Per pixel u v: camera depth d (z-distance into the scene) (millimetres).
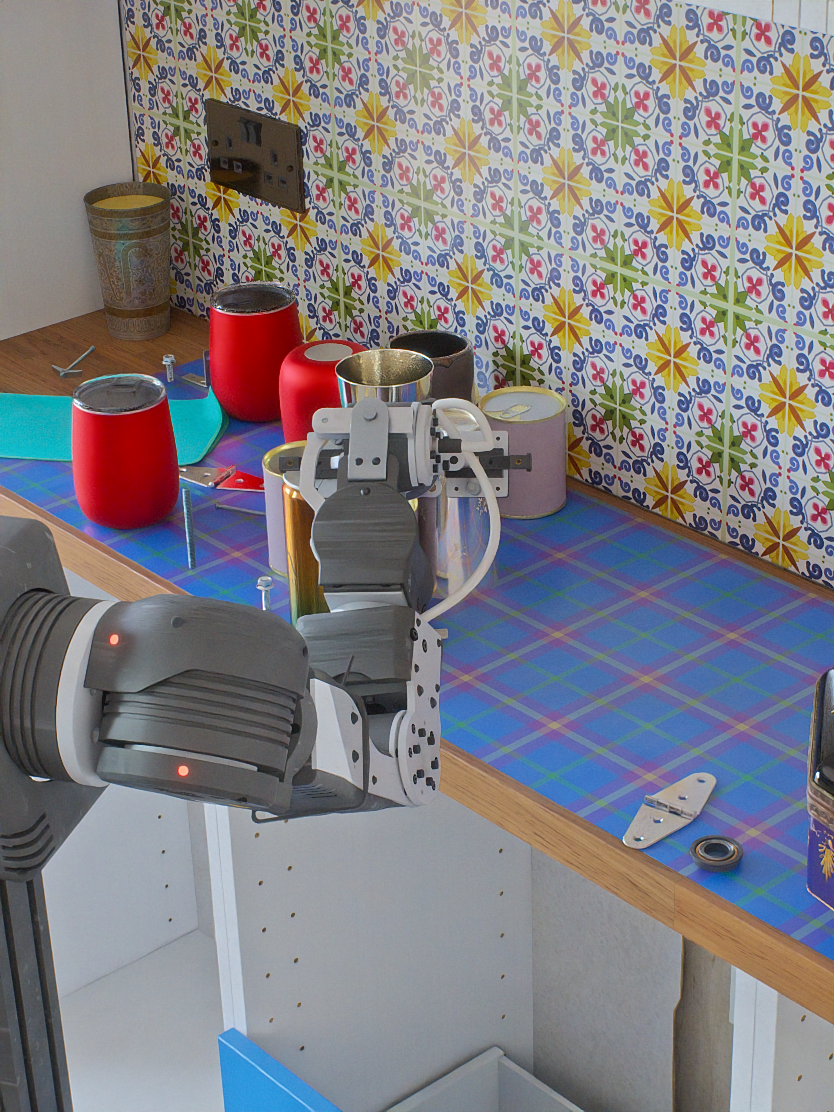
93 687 1166
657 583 1836
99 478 1918
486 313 2036
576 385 1974
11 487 2036
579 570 1860
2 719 1175
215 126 2251
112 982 2723
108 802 2647
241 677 1147
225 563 1891
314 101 2127
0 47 2246
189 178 2327
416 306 2110
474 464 1472
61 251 2374
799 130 1689
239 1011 2029
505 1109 2269
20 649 1175
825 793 1403
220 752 1143
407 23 1989
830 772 1406
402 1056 2192
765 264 1759
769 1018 1464
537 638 1762
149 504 1932
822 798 1406
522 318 2000
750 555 1889
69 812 1235
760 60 1696
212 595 1841
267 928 2005
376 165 2087
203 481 2030
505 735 1637
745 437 1837
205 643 1145
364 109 2074
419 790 1365
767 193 1734
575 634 1765
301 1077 2102
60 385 2245
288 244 2233
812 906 1442
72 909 2665
